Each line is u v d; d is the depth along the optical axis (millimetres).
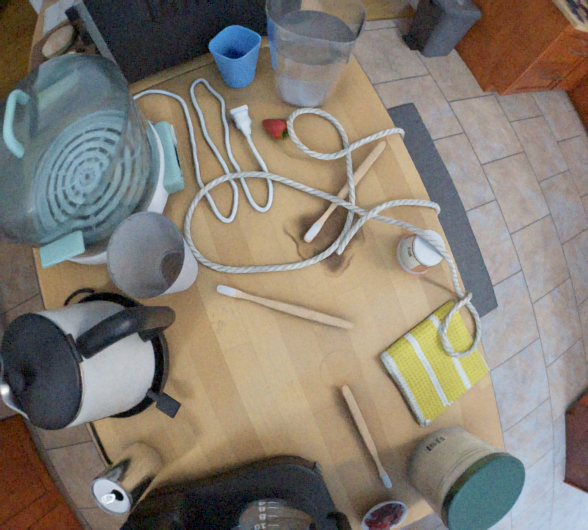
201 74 557
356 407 498
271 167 544
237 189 534
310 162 547
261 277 528
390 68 1573
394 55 1584
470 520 342
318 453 506
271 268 521
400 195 548
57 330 297
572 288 1509
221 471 497
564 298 1501
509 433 1422
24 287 1397
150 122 498
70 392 289
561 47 957
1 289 1388
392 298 532
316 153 524
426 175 1513
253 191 539
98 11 329
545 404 1443
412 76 1576
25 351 287
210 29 480
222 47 493
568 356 1472
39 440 1323
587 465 1164
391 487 503
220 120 549
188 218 524
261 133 549
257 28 519
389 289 534
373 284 533
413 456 503
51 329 295
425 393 514
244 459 500
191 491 451
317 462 488
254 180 541
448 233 1491
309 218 538
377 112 561
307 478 461
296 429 508
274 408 510
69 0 570
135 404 453
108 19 355
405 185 550
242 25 498
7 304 1383
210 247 529
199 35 485
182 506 412
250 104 554
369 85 566
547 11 805
